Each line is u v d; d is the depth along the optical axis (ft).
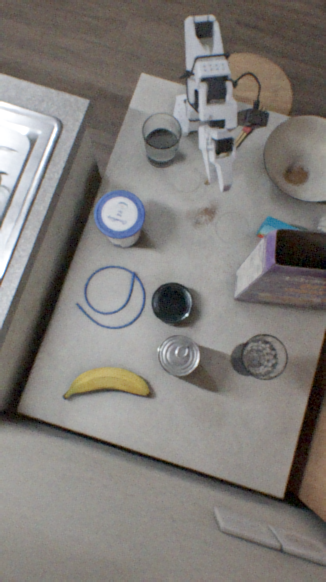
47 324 3.166
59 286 3.162
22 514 1.432
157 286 2.930
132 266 2.951
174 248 2.978
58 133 2.495
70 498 1.723
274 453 2.754
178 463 2.734
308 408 3.173
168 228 3.003
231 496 2.636
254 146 3.123
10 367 2.661
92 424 2.765
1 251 2.371
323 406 2.919
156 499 2.080
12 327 2.478
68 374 2.817
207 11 6.110
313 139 2.966
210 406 2.798
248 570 1.569
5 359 2.530
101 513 1.668
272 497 2.996
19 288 2.394
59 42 5.980
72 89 5.859
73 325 2.873
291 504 2.965
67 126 2.517
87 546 1.350
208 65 2.275
